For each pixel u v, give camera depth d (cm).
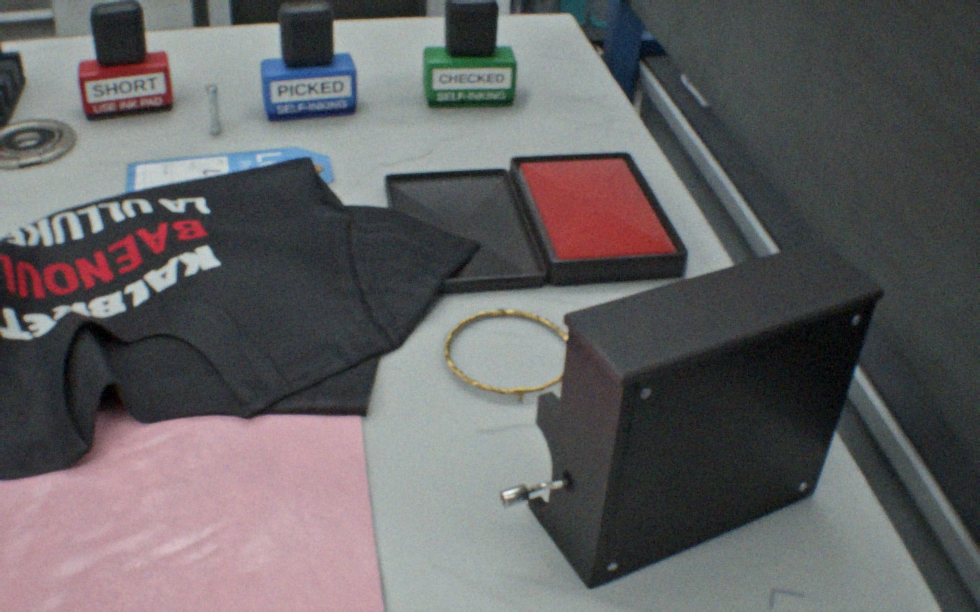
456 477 42.3
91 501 40.0
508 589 37.8
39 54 75.3
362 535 39.4
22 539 38.1
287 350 47.4
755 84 59.4
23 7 281.6
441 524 40.2
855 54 47.9
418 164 63.0
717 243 57.2
